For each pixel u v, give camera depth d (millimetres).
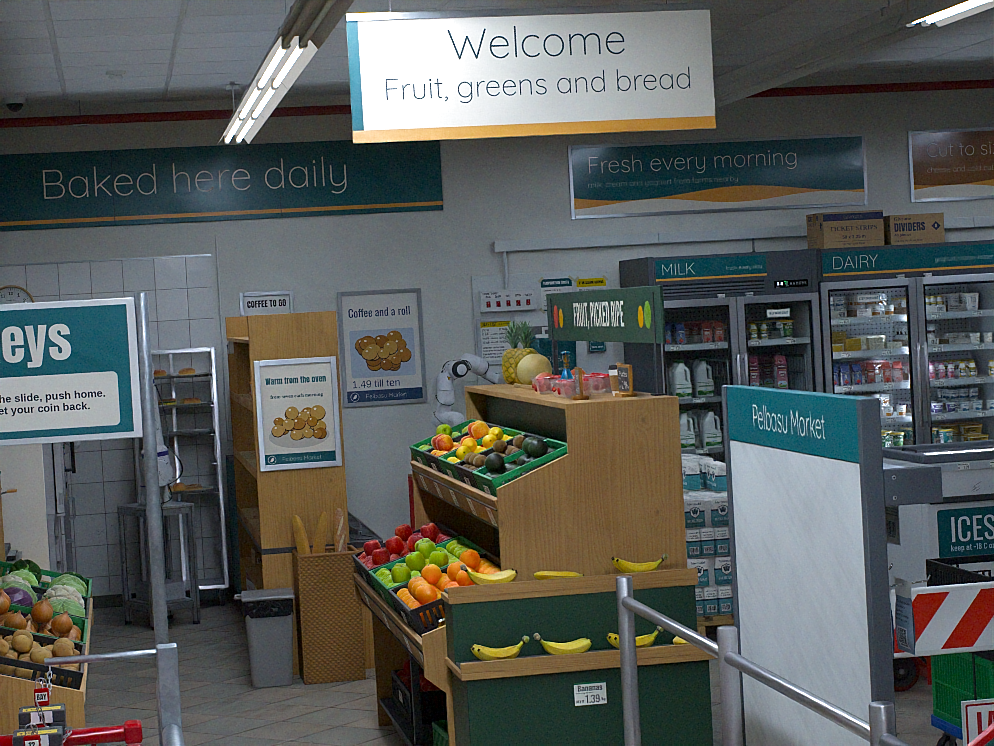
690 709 7095
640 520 7393
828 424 4502
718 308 14464
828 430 4504
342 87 13613
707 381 13925
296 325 10854
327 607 10588
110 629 12894
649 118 6554
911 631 4445
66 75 12135
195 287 13962
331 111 13765
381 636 9406
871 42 9736
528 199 14326
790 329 13952
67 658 4416
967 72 14833
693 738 7098
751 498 5095
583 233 14395
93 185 13826
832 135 14664
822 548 4596
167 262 13928
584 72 6517
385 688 9414
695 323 14213
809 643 4724
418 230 14205
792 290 13827
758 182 14582
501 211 14297
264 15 10179
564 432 7833
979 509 11632
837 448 4454
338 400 10898
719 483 11368
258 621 10534
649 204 14455
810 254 13843
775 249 14624
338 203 14097
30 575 8463
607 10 6521
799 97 14632
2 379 5086
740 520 5197
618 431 7373
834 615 4545
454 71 6449
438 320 14240
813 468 4624
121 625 13042
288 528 10867
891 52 13359
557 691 7017
